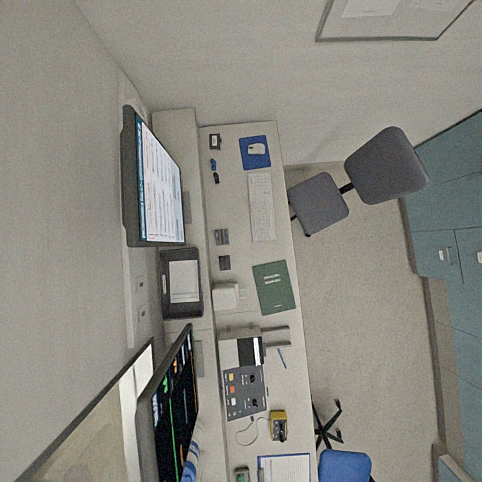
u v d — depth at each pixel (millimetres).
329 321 1557
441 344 1397
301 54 615
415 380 1504
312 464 770
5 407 227
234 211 879
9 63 270
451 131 1127
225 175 896
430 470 1427
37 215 303
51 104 342
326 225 1162
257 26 518
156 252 750
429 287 1525
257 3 462
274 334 822
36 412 263
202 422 658
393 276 1590
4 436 220
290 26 524
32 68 307
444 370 1377
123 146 366
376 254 1609
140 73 627
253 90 757
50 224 324
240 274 851
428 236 1370
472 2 451
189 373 564
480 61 657
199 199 742
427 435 1457
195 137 767
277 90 768
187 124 773
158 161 496
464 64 672
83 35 435
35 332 279
